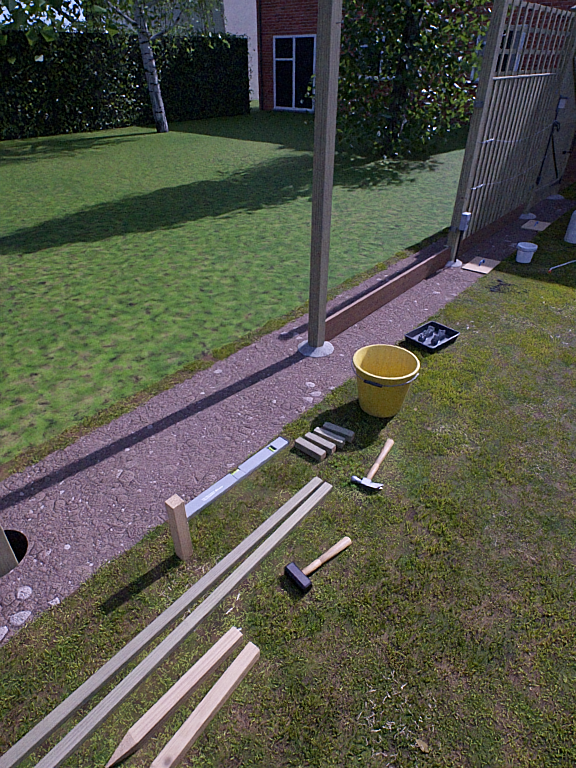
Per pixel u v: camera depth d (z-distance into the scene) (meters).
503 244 4.491
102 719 1.257
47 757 1.183
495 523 1.799
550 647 1.422
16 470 2.047
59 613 1.517
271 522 1.780
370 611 1.513
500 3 3.077
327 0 1.926
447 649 1.419
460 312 3.296
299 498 1.876
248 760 1.197
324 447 2.119
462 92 8.013
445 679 1.350
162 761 1.163
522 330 3.074
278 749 1.215
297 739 1.233
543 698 1.309
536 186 5.228
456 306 3.376
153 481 1.989
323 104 2.134
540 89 4.225
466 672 1.363
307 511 1.822
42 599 1.556
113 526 1.799
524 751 1.209
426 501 1.888
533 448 2.140
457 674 1.361
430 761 1.190
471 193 3.874
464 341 2.959
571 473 2.016
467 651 1.414
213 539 1.748
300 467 2.053
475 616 1.500
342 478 1.989
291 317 3.234
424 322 3.174
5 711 1.288
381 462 2.055
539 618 1.493
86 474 2.025
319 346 2.851
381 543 1.730
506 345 2.915
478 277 3.819
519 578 1.611
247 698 1.308
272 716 1.276
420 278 3.722
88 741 1.232
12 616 1.509
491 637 1.447
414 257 4.210
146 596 1.563
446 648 1.421
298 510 1.827
